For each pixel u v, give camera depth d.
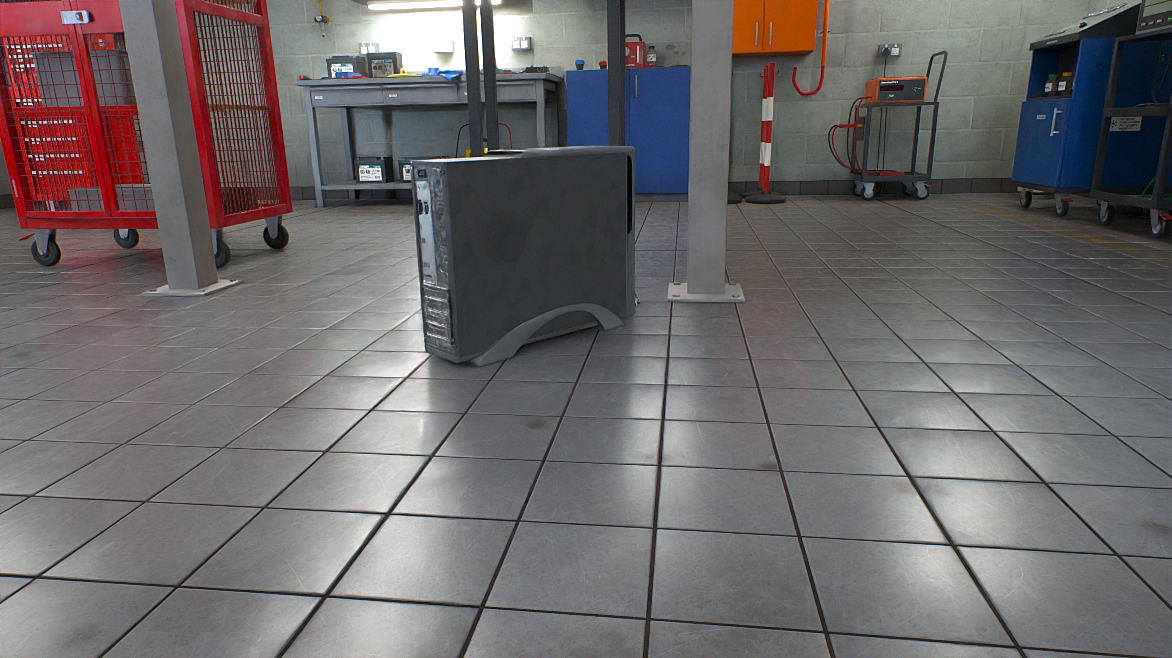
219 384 1.672
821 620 0.839
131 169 4.955
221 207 3.048
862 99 5.011
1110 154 3.925
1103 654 0.780
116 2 2.822
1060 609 0.849
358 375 1.711
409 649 0.805
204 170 2.973
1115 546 0.970
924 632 0.815
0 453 1.338
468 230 1.684
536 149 1.867
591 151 1.903
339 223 4.546
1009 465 1.198
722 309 2.239
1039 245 3.205
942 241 3.371
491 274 1.751
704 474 1.189
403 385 1.637
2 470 1.266
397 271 2.958
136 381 1.705
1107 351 1.761
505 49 5.639
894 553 0.963
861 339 1.900
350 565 0.966
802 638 0.809
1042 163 4.147
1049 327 1.969
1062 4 5.054
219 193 3.034
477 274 1.723
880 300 2.305
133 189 3.202
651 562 0.956
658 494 1.131
